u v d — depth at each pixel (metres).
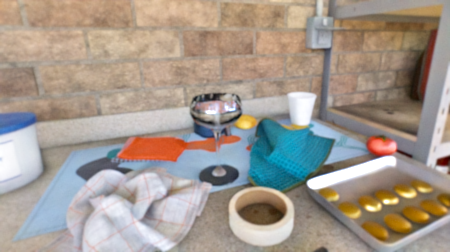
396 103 0.987
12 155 0.417
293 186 0.419
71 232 0.318
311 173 0.439
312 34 0.792
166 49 0.671
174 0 0.649
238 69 0.768
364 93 1.012
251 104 0.796
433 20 1.045
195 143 0.614
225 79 0.760
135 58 0.651
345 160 0.516
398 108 0.913
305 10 0.808
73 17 0.574
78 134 0.624
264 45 0.782
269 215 0.354
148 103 0.688
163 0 0.639
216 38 0.717
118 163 0.516
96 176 0.382
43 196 0.406
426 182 0.415
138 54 0.647
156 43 0.657
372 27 0.937
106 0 0.590
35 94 0.583
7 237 0.321
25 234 0.324
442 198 0.372
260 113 0.818
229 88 0.772
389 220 0.328
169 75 0.691
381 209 0.361
